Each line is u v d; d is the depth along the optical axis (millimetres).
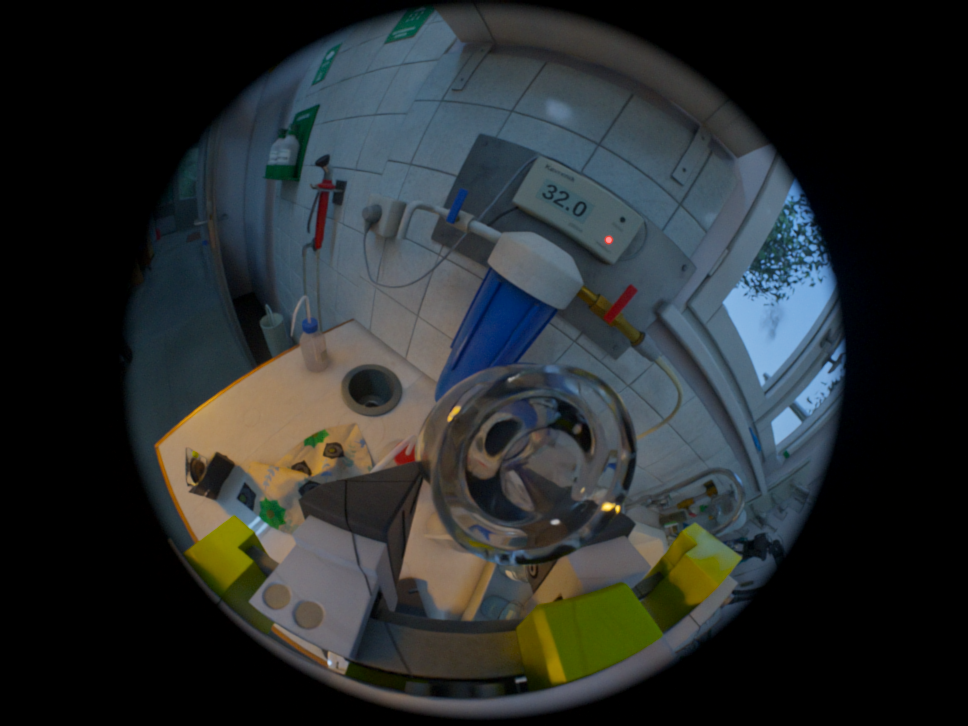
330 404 330
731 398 196
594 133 137
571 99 110
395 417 390
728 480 274
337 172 288
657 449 352
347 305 510
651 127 90
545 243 174
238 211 532
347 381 381
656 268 204
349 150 247
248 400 221
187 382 389
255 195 453
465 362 280
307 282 552
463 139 201
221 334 731
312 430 276
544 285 180
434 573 200
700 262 169
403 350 503
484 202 253
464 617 142
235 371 709
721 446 259
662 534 381
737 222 98
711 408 252
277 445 216
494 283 207
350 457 280
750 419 235
